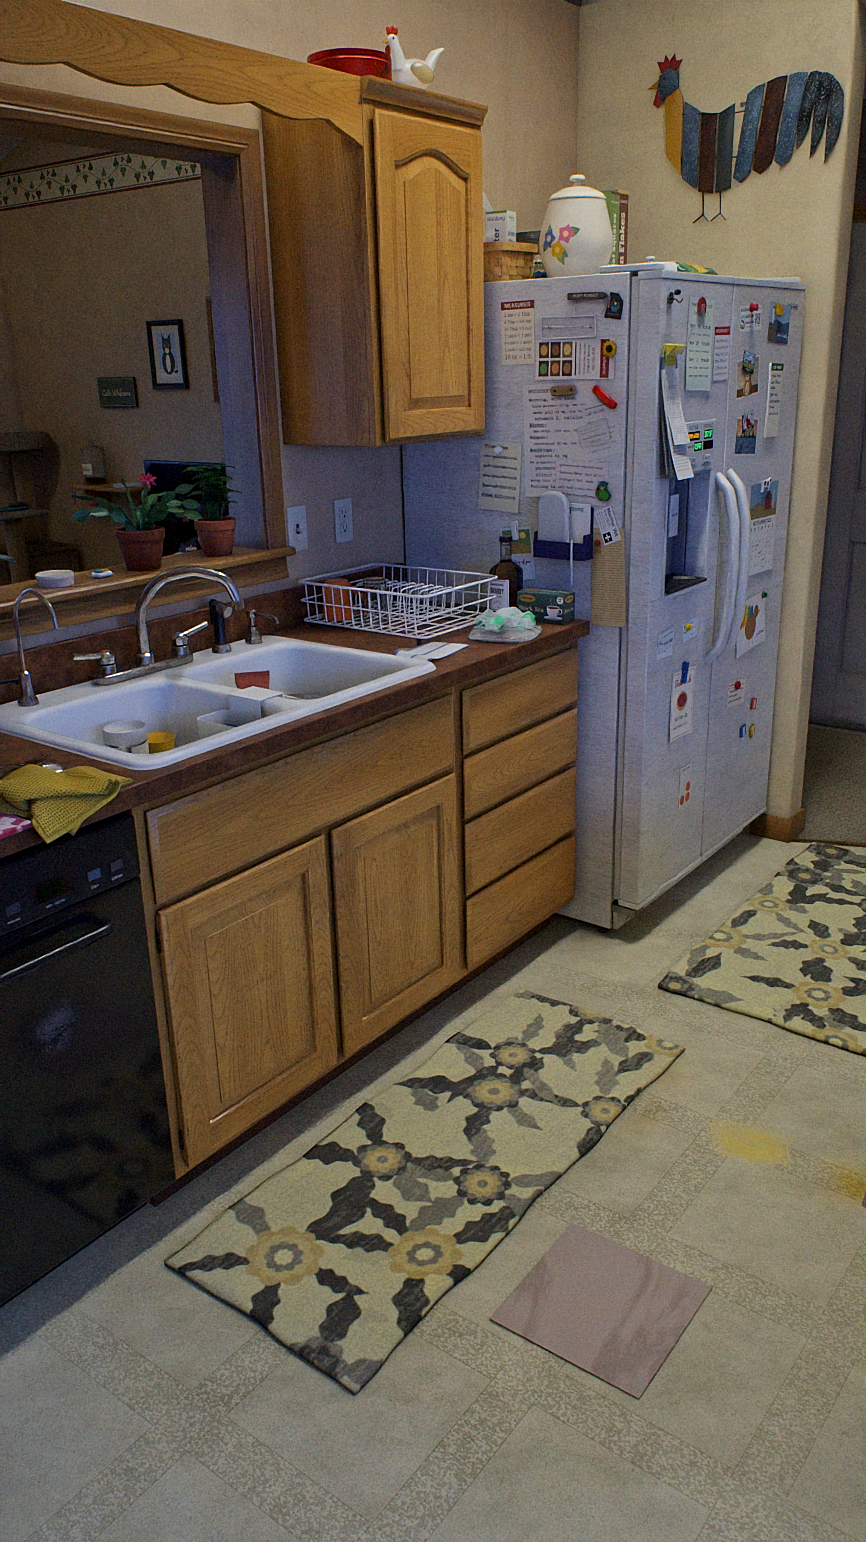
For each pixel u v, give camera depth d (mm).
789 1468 1715
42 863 1801
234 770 2126
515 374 2960
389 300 2629
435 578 3077
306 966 2378
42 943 1834
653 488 2819
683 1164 2362
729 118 3359
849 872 3645
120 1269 2124
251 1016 2258
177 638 2599
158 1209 2273
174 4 2418
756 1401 1825
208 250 2747
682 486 3103
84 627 2522
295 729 2188
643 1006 2938
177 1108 2170
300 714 2244
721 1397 1834
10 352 5688
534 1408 1822
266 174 2687
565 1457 1740
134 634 2609
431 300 2747
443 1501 1678
